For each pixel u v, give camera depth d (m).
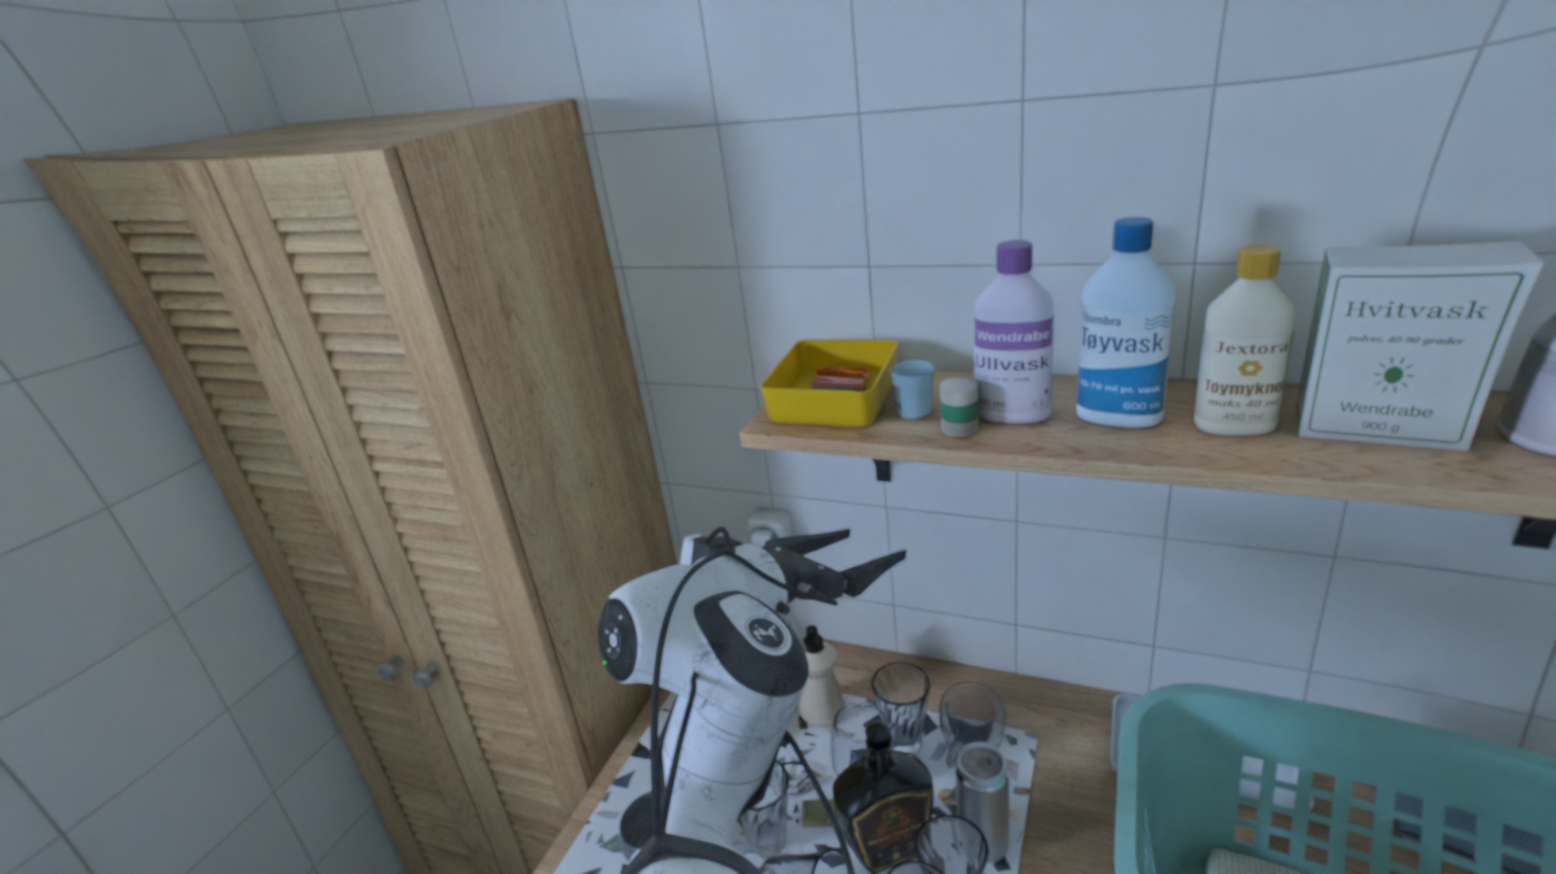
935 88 1.022
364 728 1.545
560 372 1.210
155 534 1.284
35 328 1.148
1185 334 1.050
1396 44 0.855
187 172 1.028
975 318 0.983
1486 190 0.885
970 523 1.296
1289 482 0.856
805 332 1.244
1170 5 0.899
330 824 1.611
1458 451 0.861
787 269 1.207
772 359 1.288
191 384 1.233
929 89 1.025
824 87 1.069
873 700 1.377
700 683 0.672
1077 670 1.352
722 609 0.695
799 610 1.519
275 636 1.474
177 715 1.339
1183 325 1.045
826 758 1.285
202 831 1.397
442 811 1.591
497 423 1.096
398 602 1.304
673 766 0.558
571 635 1.281
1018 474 1.226
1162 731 1.020
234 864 1.452
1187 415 0.988
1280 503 1.105
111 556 1.237
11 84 1.136
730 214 1.200
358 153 0.918
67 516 1.189
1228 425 0.929
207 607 1.362
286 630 1.493
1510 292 0.791
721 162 1.168
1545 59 0.837
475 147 1.028
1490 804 0.939
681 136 1.172
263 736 1.469
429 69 1.271
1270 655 1.214
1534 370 0.837
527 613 1.197
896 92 1.040
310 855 1.578
